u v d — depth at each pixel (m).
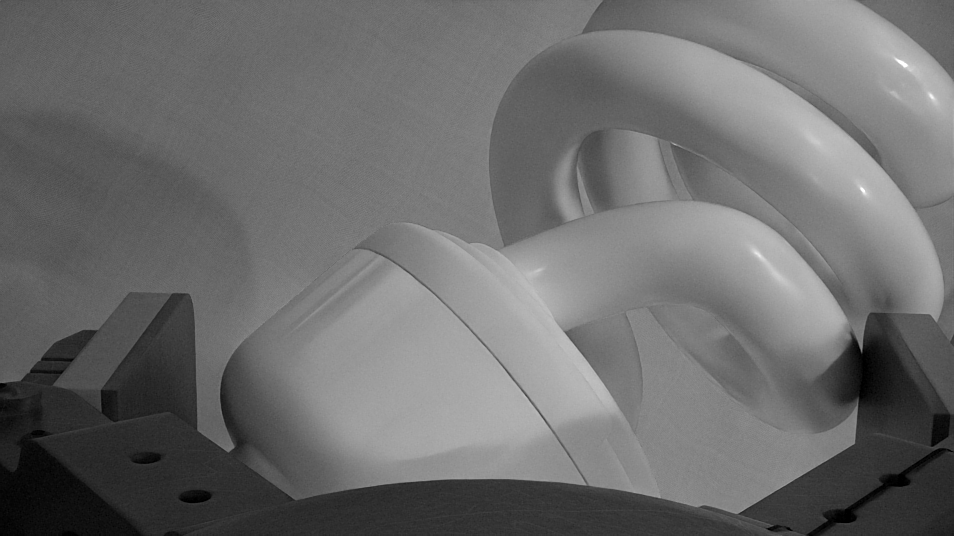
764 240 0.190
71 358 0.190
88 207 0.307
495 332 0.184
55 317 0.302
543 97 0.210
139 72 0.313
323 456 0.181
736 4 0.202
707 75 0.195
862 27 0.198
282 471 0.187
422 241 0.194
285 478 0.188
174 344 0.195
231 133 0.311
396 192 0.310
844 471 0.137
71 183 0.308
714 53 0.198
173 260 0.306
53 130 0.310
